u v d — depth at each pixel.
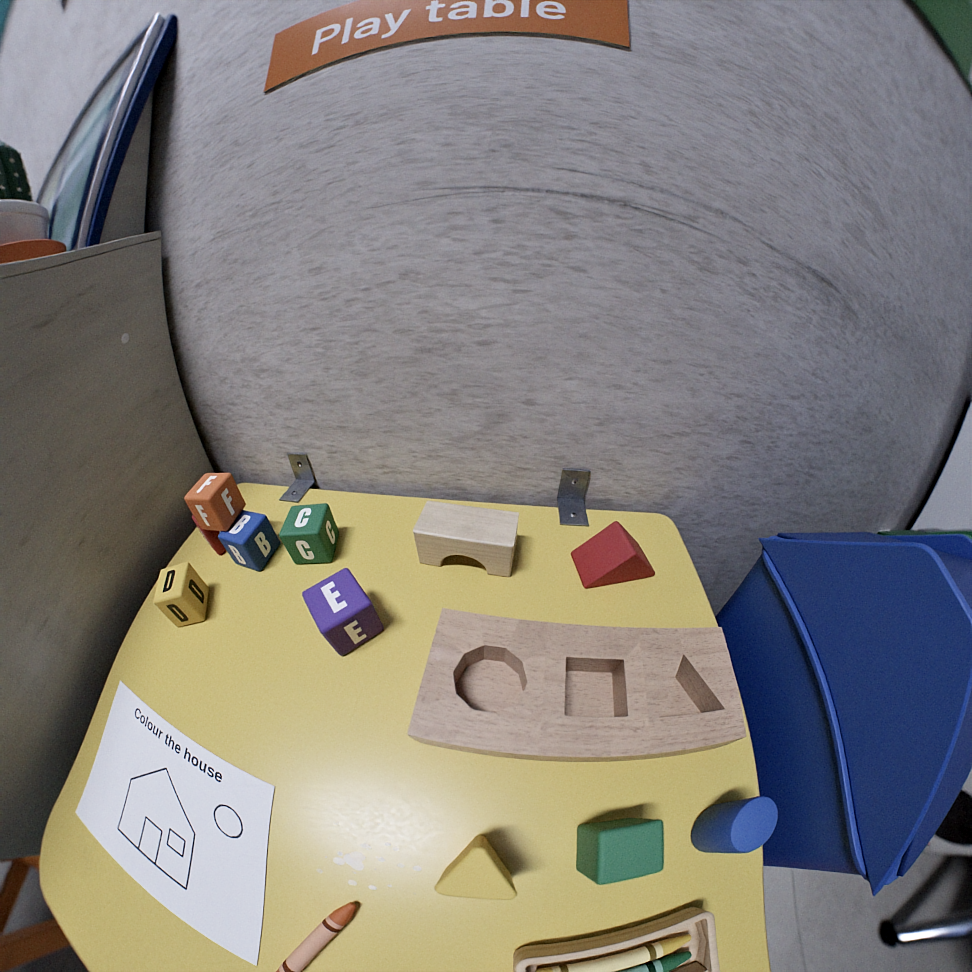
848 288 0.153
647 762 0.138
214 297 0.208
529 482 0.335
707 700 0.149
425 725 0.136
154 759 0.067
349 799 0.112
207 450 0.330
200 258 0.176
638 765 0.137
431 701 0.147
